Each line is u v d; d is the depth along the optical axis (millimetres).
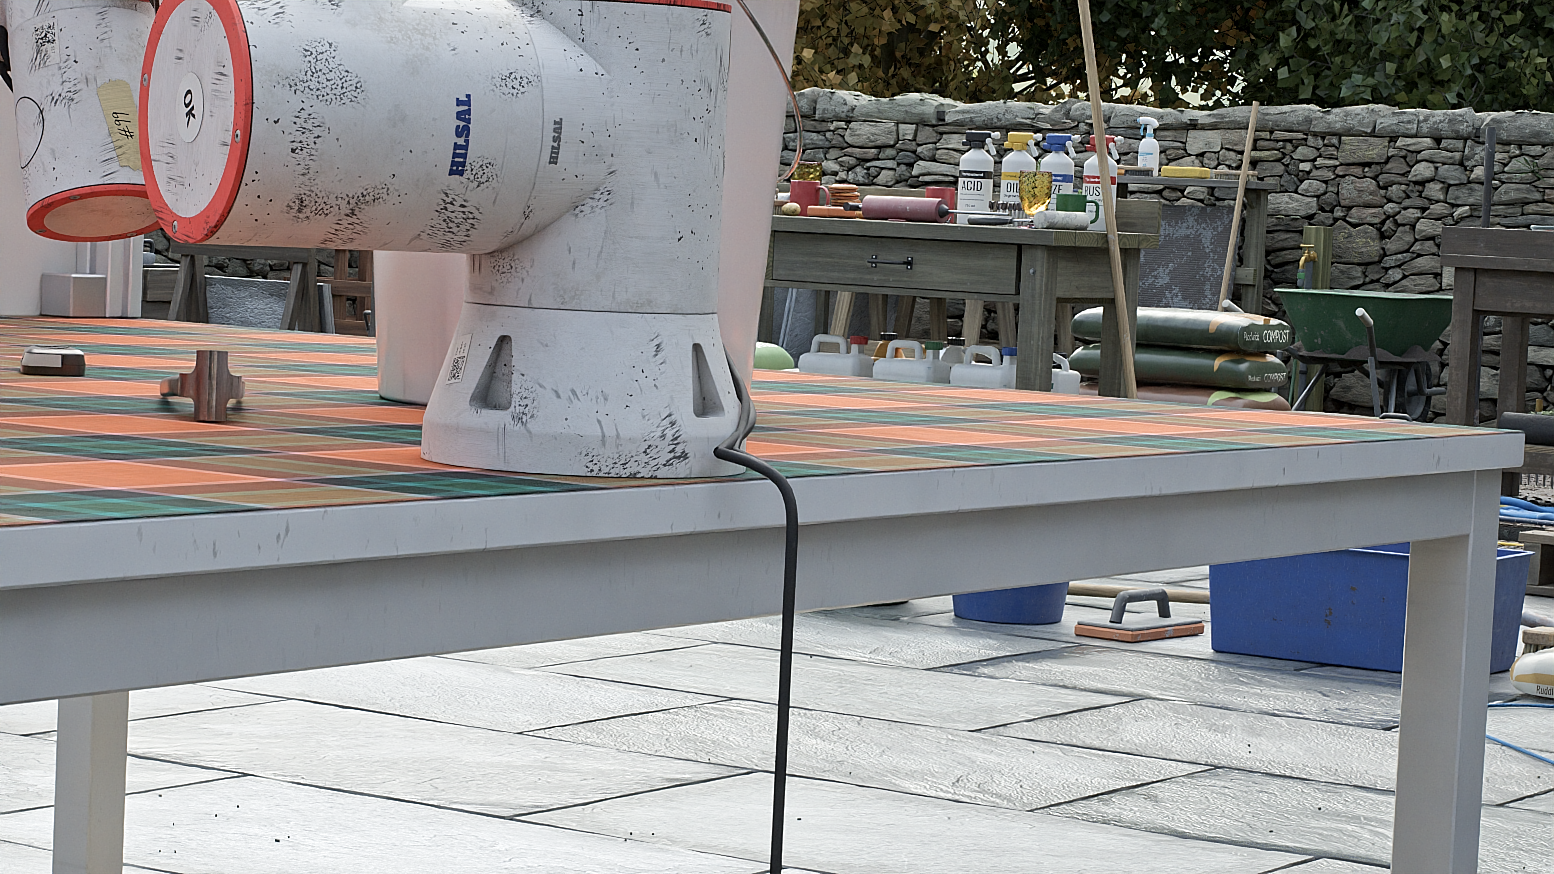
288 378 2248
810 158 17582
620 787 5156
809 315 16421
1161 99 44254
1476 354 11784
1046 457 1862
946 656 6835
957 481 1769
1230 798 5316
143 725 5512
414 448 1710
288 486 1467
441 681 6167
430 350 2027
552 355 1600
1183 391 12447
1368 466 2148
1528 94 41285
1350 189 16015
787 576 1590
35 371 2150
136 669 1329
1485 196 14631
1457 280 11751
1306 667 6951
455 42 1561
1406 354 14832
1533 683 6630
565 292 1602
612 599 1564
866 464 1749
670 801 5057
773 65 2051
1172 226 16154
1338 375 16056
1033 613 7429
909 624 7329
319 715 5710
